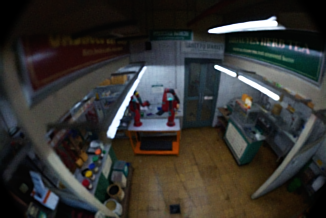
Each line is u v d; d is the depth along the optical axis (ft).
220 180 7.313
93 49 3.394
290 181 5.445
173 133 11.159
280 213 3.805
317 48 1.649
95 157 5.561
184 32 5.614
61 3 0.675
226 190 6.548
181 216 5.439
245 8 4.750
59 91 2.133
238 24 3.155
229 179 7.249
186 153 9.885
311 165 4.278
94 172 5.117
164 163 9.089
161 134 11.099
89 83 3.506
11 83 0.875
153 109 10.934
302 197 3.815
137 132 12.074
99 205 3.022
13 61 0.841
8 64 0.753
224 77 10.123
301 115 5.563
